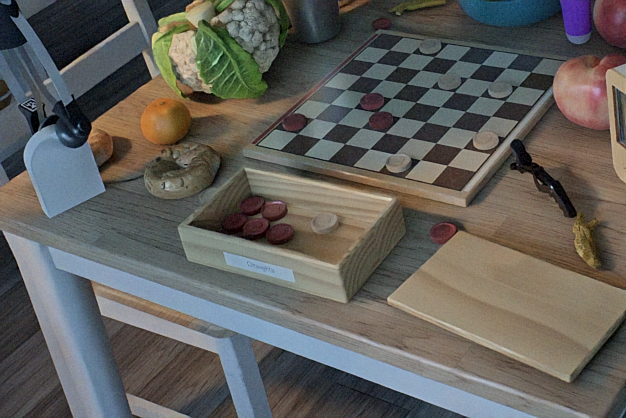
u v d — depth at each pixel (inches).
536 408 39.00
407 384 44.64
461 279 43.65
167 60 57.80
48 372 88.05
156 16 139.77
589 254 43.89
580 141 51.21
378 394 80.38
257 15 57.38
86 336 58.30
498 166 50.32
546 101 53.67
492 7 58.98
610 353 40.03
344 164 51.90
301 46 63.36
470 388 40.47
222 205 49.46
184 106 56.50
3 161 116.08
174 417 70.99
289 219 49.20
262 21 57.47
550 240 45.70
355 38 63.13
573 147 50.90
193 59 57.16
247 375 64.15
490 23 60.08
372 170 51.13
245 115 57.93
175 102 56.31
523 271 43.48
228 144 55.83
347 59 60.31
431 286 43.59
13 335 92.50
